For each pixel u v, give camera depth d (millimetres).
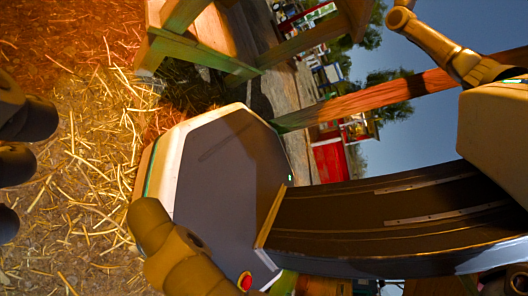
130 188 303
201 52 385
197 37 343
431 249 129
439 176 216
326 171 2234
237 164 321
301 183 1447
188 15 243
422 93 409
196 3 220
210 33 391
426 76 385
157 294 259
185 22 259
